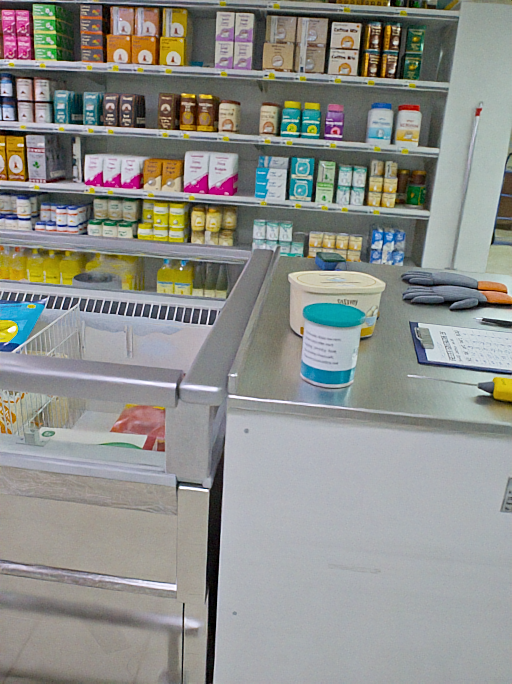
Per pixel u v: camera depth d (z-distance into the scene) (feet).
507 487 2.744
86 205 12.167
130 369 2.810
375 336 3.631
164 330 5.635
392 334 3.687
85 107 10.804
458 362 3.259
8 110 11.000
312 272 3.705
